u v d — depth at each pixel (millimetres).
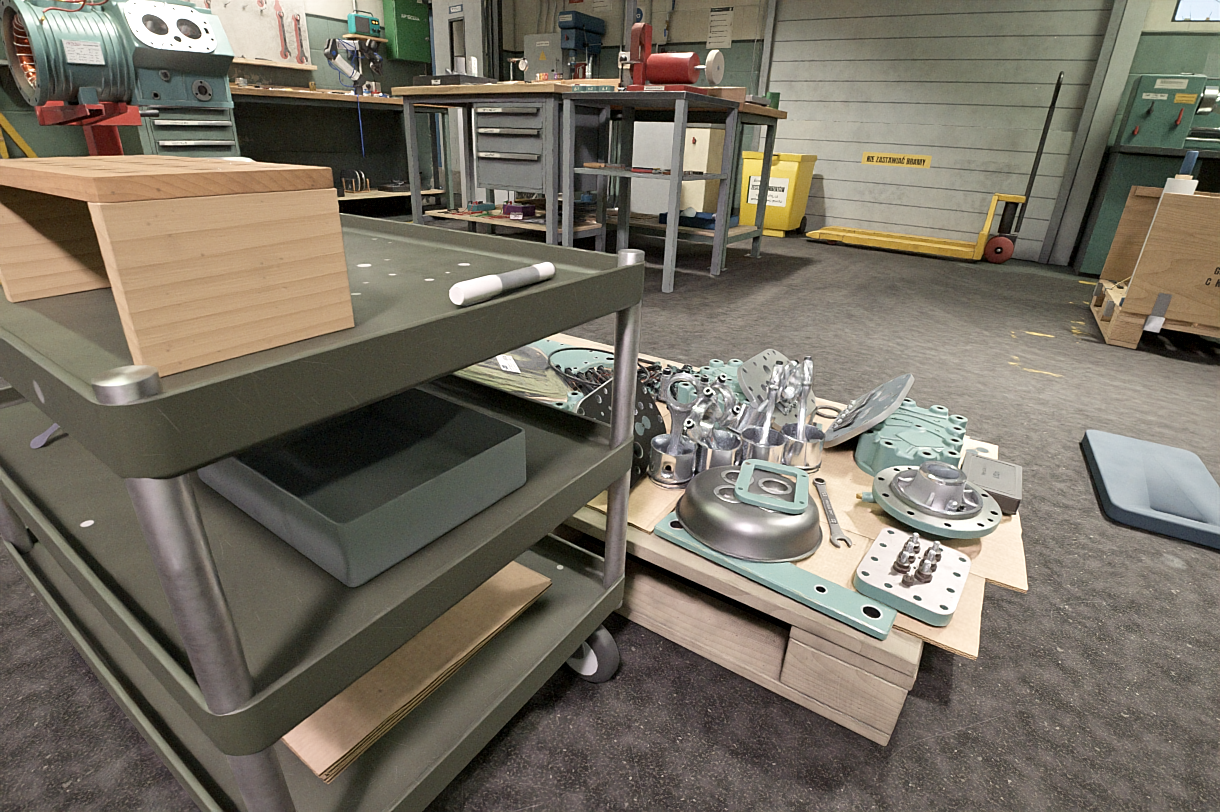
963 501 839
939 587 710
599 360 1438
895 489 864
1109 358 2166
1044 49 3812
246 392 279
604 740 705
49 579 696
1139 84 3345
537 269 550
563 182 2929
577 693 765
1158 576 1013
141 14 1750
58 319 412
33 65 1722
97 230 289
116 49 1735
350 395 329
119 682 570
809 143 4781
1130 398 1799
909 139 4382
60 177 296
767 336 2230
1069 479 1321
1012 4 3825
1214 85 3443
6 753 642
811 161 4594
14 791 605
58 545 440
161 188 298
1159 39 3550
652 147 4244
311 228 372
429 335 366
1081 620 911
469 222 4054
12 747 650
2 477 520
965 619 700
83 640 589
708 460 946
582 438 685
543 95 2875
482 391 768
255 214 341
